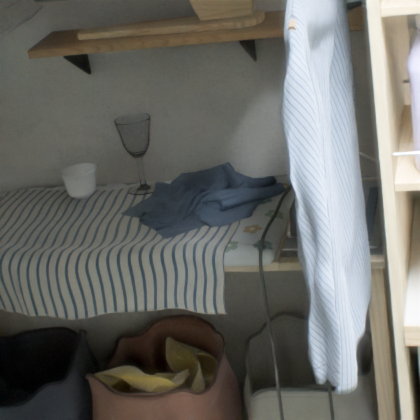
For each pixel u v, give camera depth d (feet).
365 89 7.008
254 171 7.464
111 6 7.149
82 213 7.148
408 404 5.504
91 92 7.474
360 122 7.120
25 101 7.625
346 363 4.898
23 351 8.299
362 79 6.982
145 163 7.632
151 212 6.852
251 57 6.950
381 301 6.240
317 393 6.813
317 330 4.676
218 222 6.645
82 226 6.942
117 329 8.359
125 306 6.562
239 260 6.275
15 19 6.848
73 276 6.513
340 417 6.820
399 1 4.688
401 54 5.912
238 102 7.255
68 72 7.444
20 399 8.178
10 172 7.926
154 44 6.676
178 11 7.057
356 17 6.415
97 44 6.772
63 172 7.410
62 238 6.809
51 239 6.822
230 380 7.551
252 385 7.105
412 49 4.865
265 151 7.375
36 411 7.376
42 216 7.205
